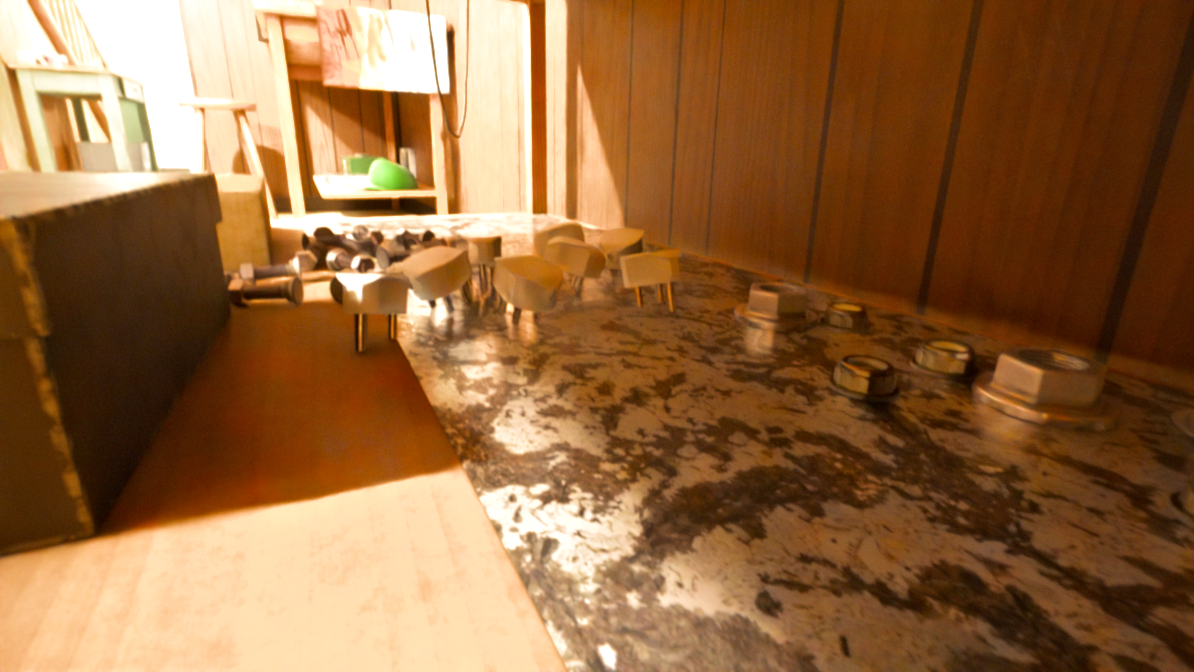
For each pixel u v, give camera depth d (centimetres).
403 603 18.3
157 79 633.2
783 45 70.0
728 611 18.2
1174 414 31.2
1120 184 42.7
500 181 175.9
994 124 49.9
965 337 46.2
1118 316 43.7
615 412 31.9
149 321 29.0
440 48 203.2
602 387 35.2
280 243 85.2
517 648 16.8
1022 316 49.6
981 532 22.2
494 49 166.8
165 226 31.7
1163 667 16.4
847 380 34.6
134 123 764.9
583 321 48.7
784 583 19.4
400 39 196.8
